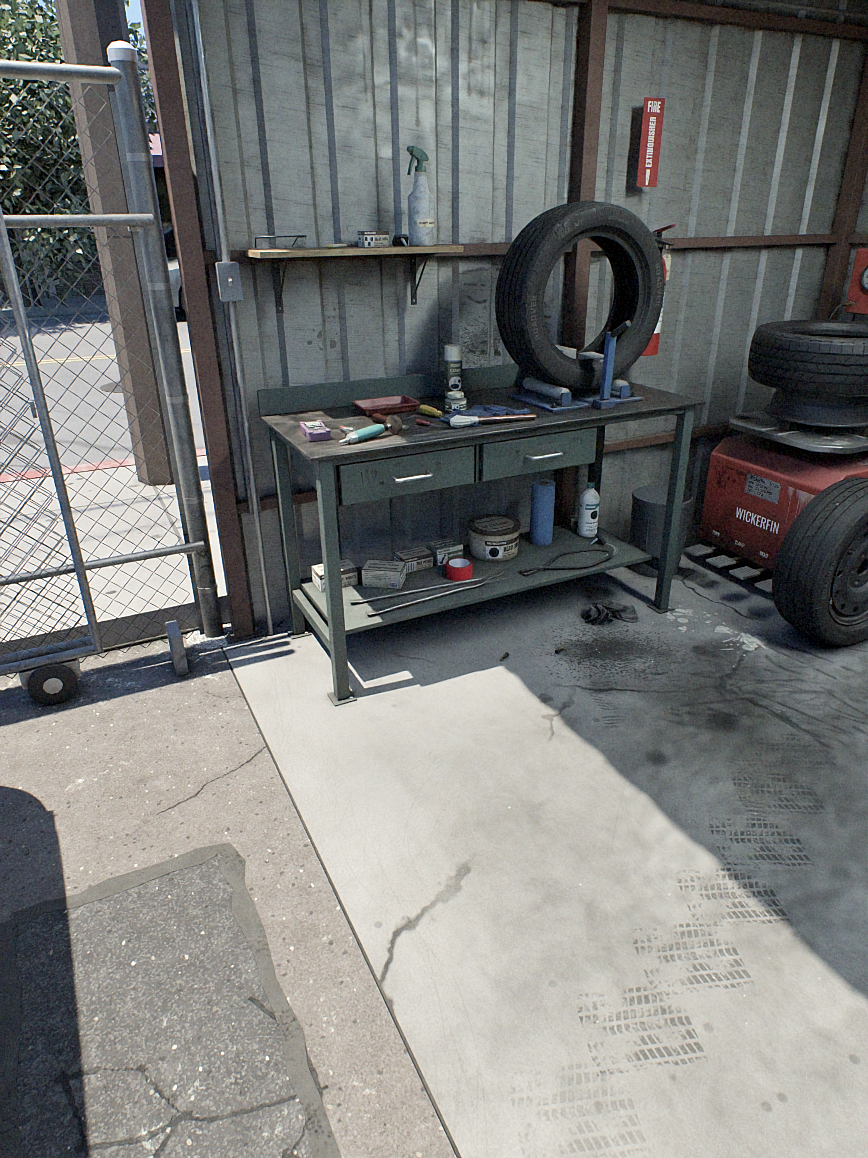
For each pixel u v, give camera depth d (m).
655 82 2.921
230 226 2.425
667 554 2.991
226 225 2.355
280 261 2.494
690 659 2.758
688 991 1.577
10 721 2.460
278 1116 1.366
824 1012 1.532
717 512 3.297
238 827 2.018
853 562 2.650
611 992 1.577
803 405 2.900
